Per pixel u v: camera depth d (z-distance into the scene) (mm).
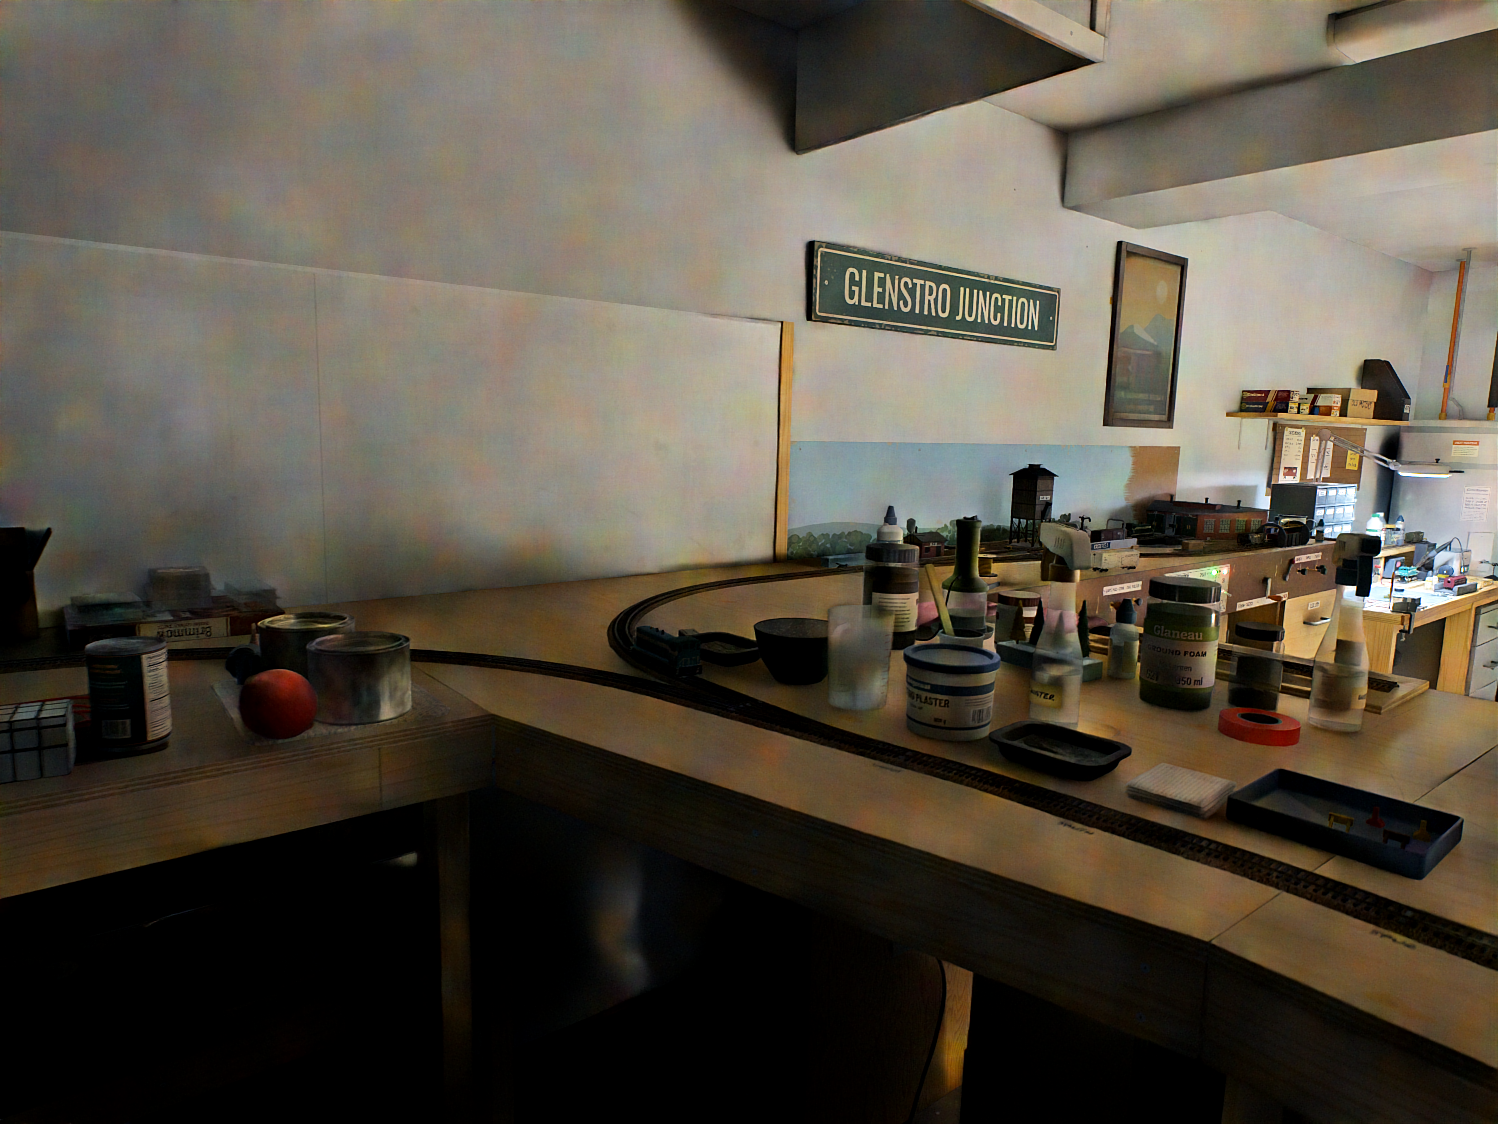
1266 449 4050
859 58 2053
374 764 1007
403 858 1673
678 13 1995
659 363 2052
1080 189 2876
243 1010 1304
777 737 1028
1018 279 2835
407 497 1746
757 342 2214
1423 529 4675
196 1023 1267
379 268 1684
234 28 1499
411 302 1705
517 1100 1935
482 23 1742
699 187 2084
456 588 1828
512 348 1837
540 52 1818
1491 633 4152
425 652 1327
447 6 1699
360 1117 1485
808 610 1741
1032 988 717
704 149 2079
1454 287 4986
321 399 1631
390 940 1515
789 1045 2130
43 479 1403
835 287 2350
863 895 801
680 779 917
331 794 983
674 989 2328
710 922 2387
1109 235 3106
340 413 1653
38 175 1371
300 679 959
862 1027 1781
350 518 1687
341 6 1591
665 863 2271
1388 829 776
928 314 2576
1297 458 4220
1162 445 3499
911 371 2591
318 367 1621
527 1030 2086
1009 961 726
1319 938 644
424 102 1695
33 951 1344
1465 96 2129
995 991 1684
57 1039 1257
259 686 928
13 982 1334
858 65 2057
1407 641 4217
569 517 1962
